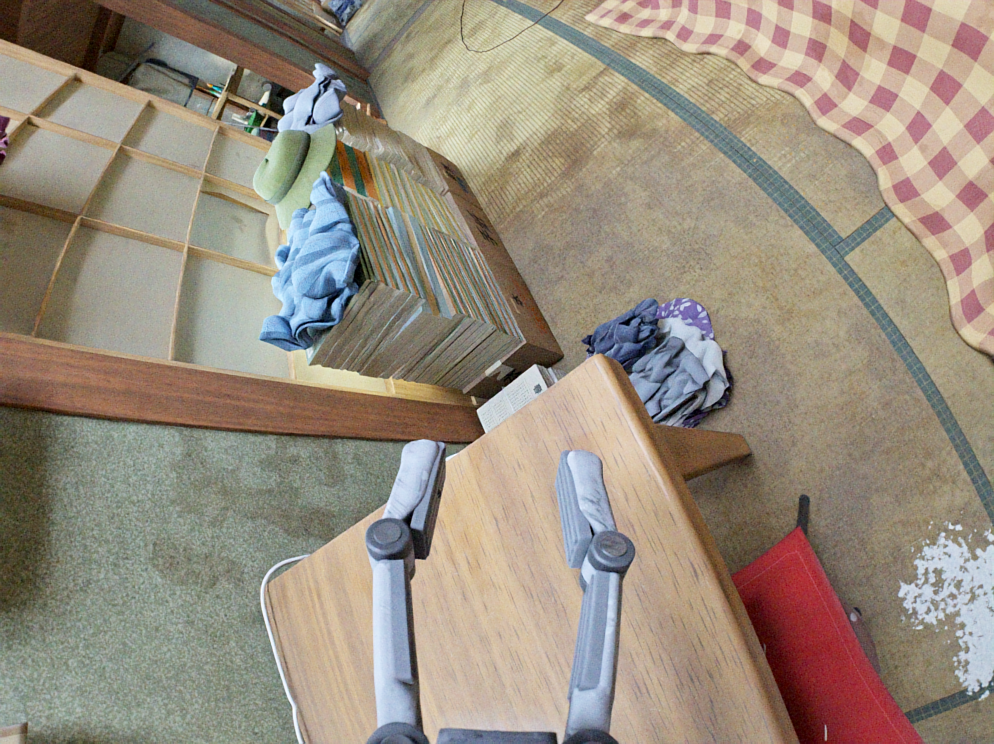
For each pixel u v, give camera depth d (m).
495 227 1.265
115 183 0.606
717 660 0.135
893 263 0.568
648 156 0.950
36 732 0.171
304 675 0.350
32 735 0.167
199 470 0.482
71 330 0.437
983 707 0.317
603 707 0.065
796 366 0.690
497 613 0.209
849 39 0.506
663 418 0.763
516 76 1.316
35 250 0.421
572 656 0.177
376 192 0.843
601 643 0.075
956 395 0.472
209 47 1.256
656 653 0.152
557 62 1.195
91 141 0.579
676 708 0.139
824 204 0.665
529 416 0.215
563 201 1.108
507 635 0.203
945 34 0.314
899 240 0.558
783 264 0.722
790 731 0.115
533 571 0.199
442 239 0.918
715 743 0.124
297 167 0.720
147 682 0.282
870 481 0.566
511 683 0.195
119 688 0.255
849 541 0.571
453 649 0.225
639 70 0.985
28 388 0.321
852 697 0.232
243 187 0.896
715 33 0.806
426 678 0.236
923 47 0.368
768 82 0.723
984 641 0.349
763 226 0.754
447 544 0.240
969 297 0.448
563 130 1.141
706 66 0.850
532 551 0.202
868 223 0.602
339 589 0.313
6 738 0.140
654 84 0.951
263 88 3.628
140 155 0.677
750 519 0.707
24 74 0.473
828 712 0.242
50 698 0.198
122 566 0.335
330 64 1.994
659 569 0.160
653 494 0.167
